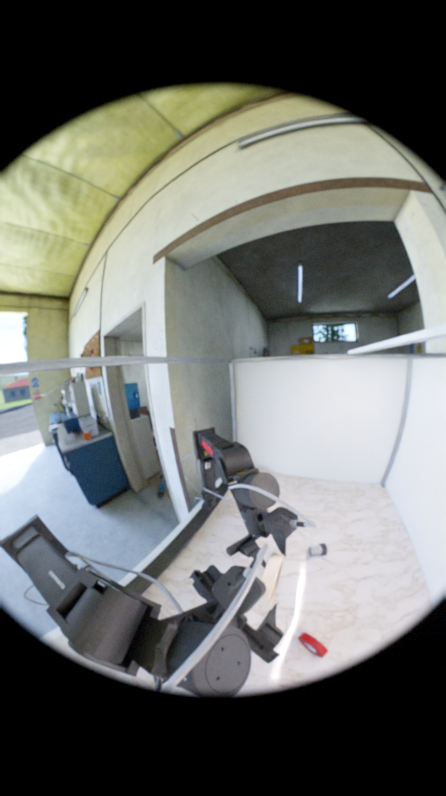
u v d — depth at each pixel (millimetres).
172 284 759
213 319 1272
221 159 328
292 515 176
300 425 730
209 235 553
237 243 620
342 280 1486
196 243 605
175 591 230
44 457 1877
